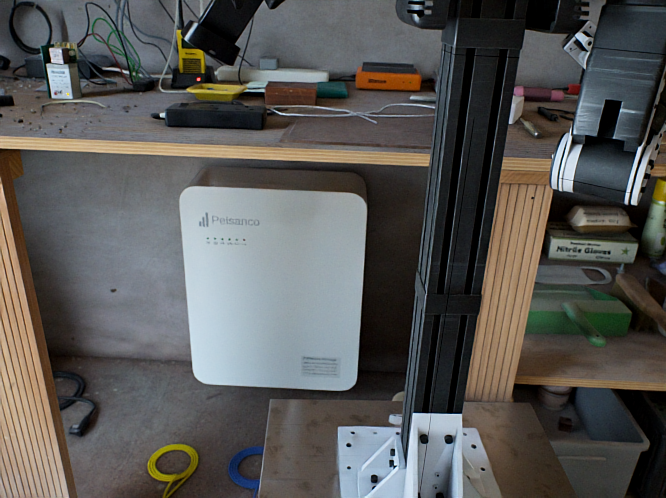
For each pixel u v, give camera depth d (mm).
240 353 1572
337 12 1392
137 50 1446
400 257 1655
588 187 545
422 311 632
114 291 1736
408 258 1656
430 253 603
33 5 1374
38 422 1035
